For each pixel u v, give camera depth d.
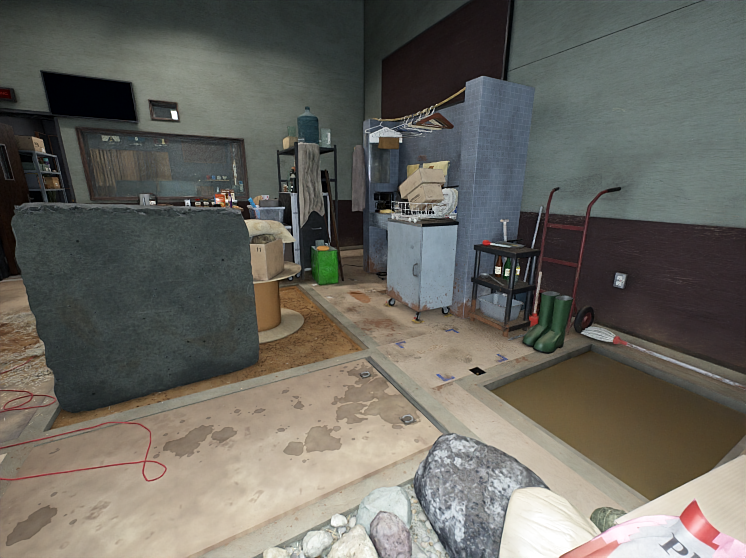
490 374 2.171
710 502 0.803
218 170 8.141
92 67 4.127
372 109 5.702
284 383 2.043
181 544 1.109
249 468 1.414
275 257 2.682
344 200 6.168
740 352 2.064
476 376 2.147
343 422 1.696
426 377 2.133
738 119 1.964
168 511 1.224
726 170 2.033
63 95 4.018
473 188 2.779
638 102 2.382
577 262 2.892
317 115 5.579
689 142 2.167
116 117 4.300
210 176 8.088
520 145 2.926
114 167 7.154
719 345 2.146
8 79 3.813
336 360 2.336
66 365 1.744
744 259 2.001
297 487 1.322
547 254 3.133
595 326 2.822
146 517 1.201
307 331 2.888
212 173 8.094
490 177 2.840
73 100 4.070
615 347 2.552
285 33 5.067
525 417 1.765
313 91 5.459
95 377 1.826
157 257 1.859
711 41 2.024
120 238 1.749
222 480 1.355
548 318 2.572
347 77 5.674
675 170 2.246
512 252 2.553
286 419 1.719
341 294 3.779
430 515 1.089
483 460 1.142
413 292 2.989
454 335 2.743
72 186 4.293
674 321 2.338
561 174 2.938
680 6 2.127
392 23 4.895
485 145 2.730
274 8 4.921
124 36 4.202
